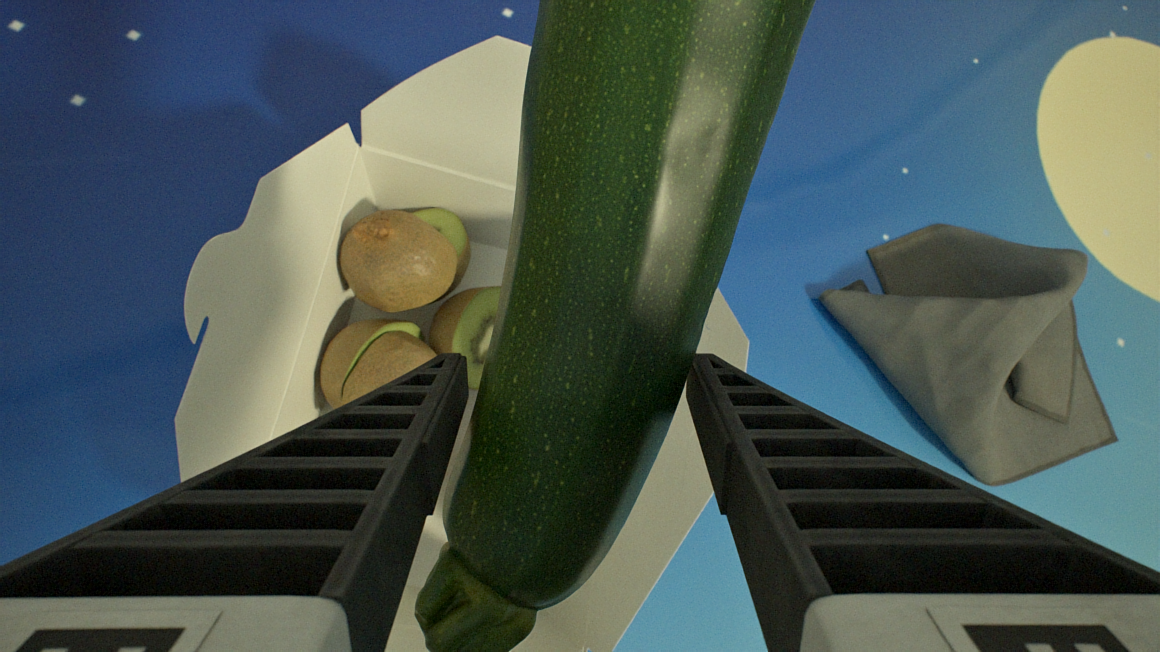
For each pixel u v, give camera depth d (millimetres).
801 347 449
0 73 369
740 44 105
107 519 80
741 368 248
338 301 356
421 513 101
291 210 275
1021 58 562
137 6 396
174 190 377
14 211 355
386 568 83
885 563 78
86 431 340
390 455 101
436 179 356
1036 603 67
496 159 336
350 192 341
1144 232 549
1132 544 475
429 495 104
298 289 299
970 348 419
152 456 344
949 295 482
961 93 537
